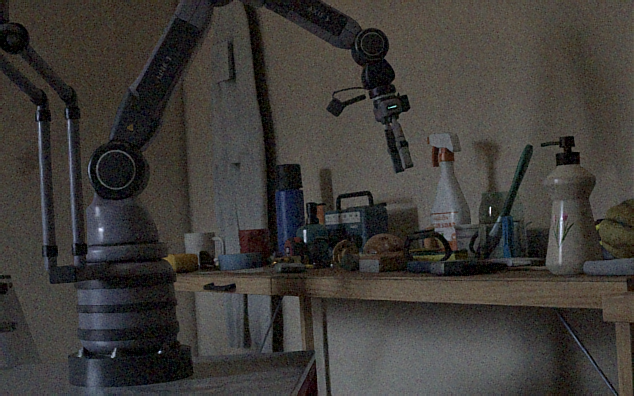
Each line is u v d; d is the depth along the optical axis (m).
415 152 2.531
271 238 3.225
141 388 1.581
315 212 2.504
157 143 3.746
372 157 2.701
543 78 2.120
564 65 2.064
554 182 1.309
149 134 1.694
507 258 1.573
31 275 3.494
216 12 3.521
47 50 3.562
